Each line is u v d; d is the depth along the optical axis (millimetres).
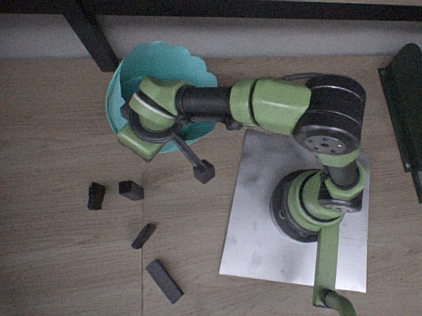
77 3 589
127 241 694
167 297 651
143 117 369
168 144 549
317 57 964
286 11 713
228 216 755
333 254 623
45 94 763
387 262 797
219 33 815
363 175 463
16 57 787
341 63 976
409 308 770
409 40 979
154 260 668
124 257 683
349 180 431
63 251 663
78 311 635
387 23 879
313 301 598
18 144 714
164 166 763
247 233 741
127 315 649
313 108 275
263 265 725
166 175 757
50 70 784
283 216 717
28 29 705
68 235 675
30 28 703
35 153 715
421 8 773
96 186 675
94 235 685
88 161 732
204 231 733
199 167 437
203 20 760
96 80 800
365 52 1009
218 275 708
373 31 906
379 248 805
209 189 767
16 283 629
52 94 766
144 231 653
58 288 641
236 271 709
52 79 778
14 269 636
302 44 916
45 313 623
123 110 419
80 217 691
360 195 504
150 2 630
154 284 677
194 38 819
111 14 645
